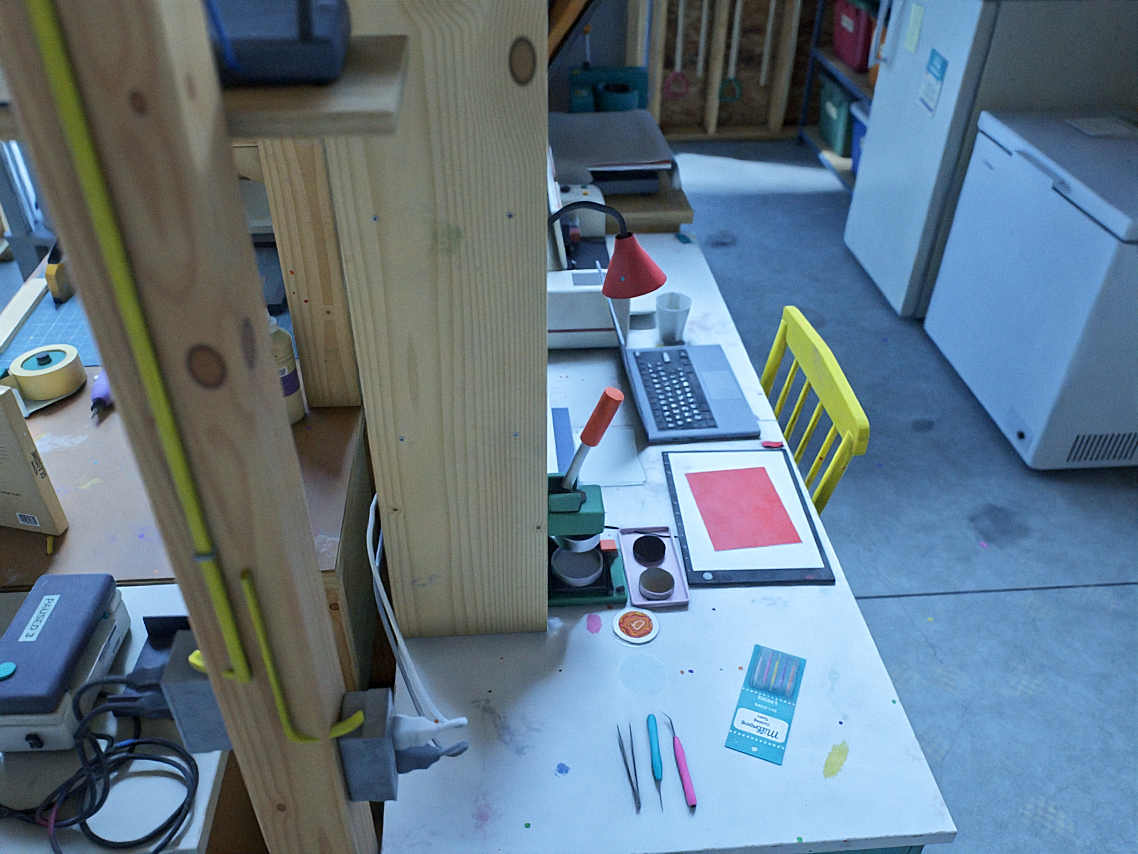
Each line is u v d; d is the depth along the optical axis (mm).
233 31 621
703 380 1885
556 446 1676
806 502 1603
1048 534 2649
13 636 1042
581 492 1356
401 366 1076
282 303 1806
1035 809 1968
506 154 935
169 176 524
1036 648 2316
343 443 1487
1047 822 1945
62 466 1432
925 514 2711
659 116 5207
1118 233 2377
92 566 1263
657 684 1301
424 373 1084
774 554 1498
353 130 606
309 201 1347
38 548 1289
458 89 893
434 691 1287
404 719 918
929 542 2617
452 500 1206
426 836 1118
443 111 904
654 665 1327
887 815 1147
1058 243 2636
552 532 1345
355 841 963
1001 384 2963
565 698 1280
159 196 530
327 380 1533
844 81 4429
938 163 3194
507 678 1306
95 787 924
